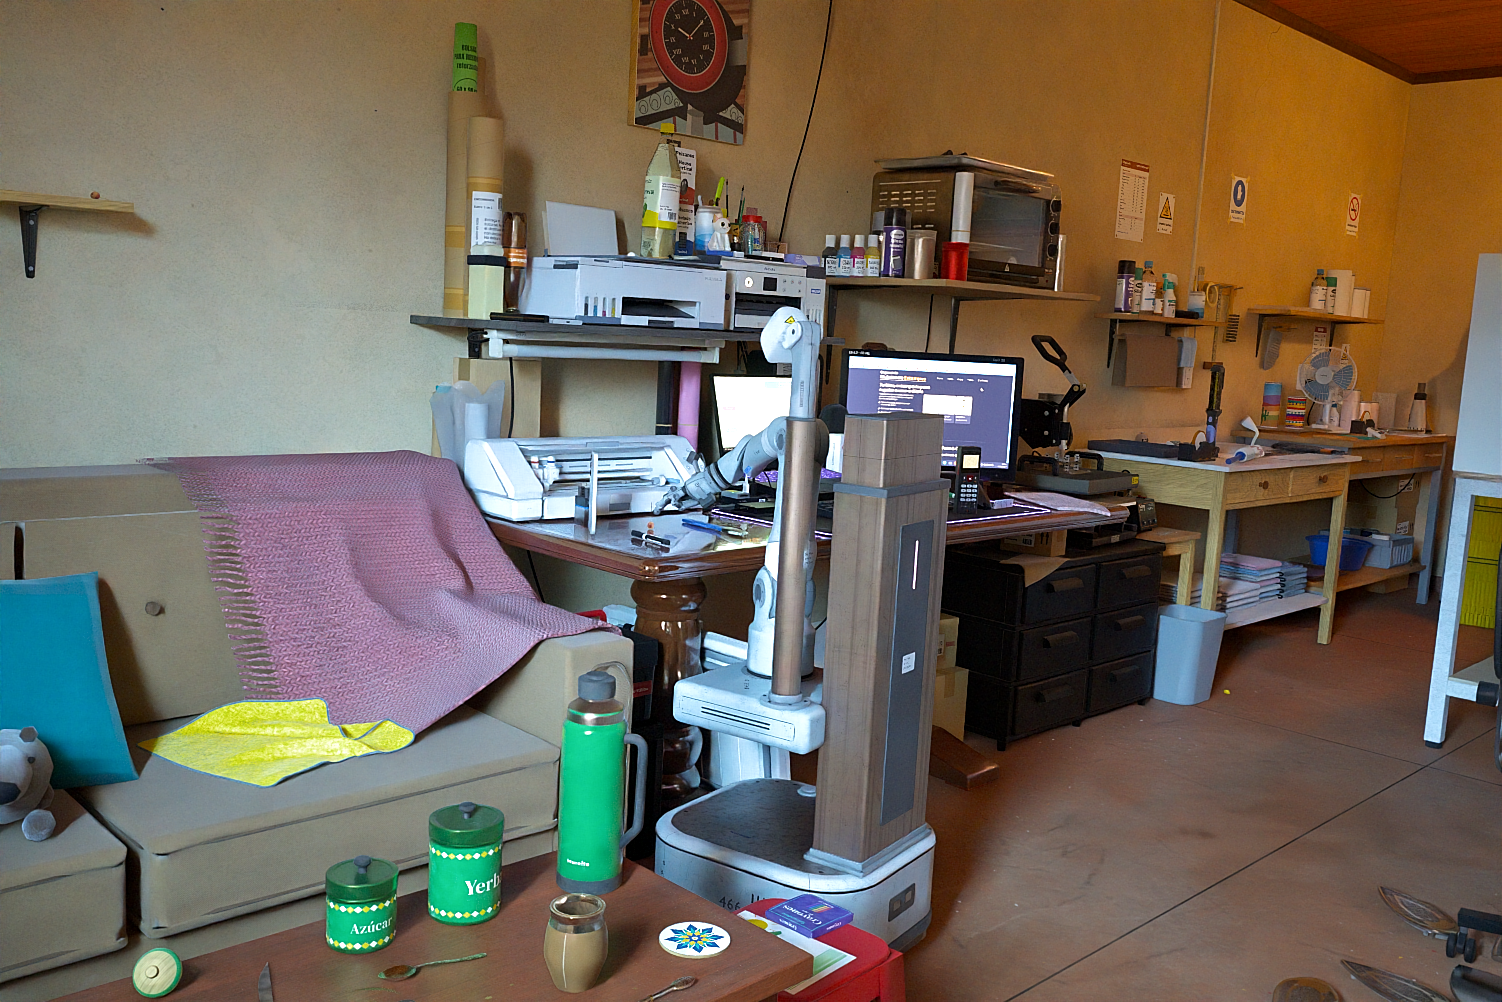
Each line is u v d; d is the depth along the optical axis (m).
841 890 2.254
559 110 3.154
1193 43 5.212
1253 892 2.905
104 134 2.452
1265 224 5.863
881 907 2.326
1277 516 6.363
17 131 2.351
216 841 1.846
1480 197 6.629
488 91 3.011
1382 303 6.943
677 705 2.407
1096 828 3.239
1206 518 5.834
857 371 3.653
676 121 3.370
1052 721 3.939
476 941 1.610
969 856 3.021
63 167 2.411
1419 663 5.213
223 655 2.323
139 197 2.510
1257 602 5.200
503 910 1.698
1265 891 2.914
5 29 2.316
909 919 2.431
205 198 2.597
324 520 2.435
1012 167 3.853
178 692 2.275
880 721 2.288
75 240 2.441
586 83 3.198
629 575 2.425
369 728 2.242
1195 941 2.648
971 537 3.087
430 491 2.632
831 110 3.813
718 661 3.077
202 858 1.834
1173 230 5.294
